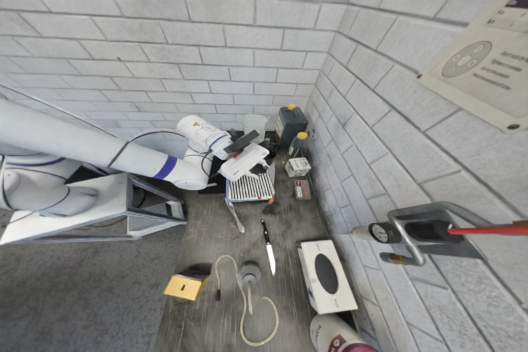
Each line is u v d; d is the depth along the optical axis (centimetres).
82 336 94.4
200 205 67.3
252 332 43.4
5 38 54.2
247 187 69.6
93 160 31.8
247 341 42.3
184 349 40.8
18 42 55.4
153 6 48.0
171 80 70.7
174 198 132.8
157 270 117.7
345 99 50.7
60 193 60.3
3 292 105.2
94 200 71.3
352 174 47.6
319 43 58.9
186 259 54.0
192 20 51.4
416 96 29.0
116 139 34.1
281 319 45.5
